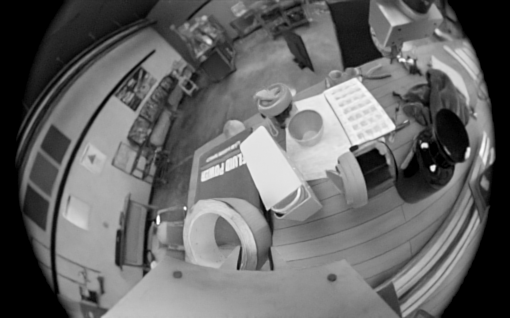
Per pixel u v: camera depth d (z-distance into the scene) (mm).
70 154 1188
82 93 1535
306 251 280
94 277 811
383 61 344
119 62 2664
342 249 237
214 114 2826
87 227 1214
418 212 156
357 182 200
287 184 212
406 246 146
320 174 345
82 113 1577
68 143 1167
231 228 360
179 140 3360
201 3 3947
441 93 106
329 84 444
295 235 313
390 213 205
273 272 72
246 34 5205
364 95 336
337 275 59
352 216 258
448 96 85
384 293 108
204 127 2820
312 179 353
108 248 1476
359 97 330
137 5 2182
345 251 231
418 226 144
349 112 346
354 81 353
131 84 3115
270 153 254
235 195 395
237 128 530
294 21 2725
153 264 612
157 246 762
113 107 2488
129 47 3014
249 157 280
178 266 68
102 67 2075
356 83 347
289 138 448
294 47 1812
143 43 3649
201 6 4029
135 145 2988
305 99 481
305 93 498
